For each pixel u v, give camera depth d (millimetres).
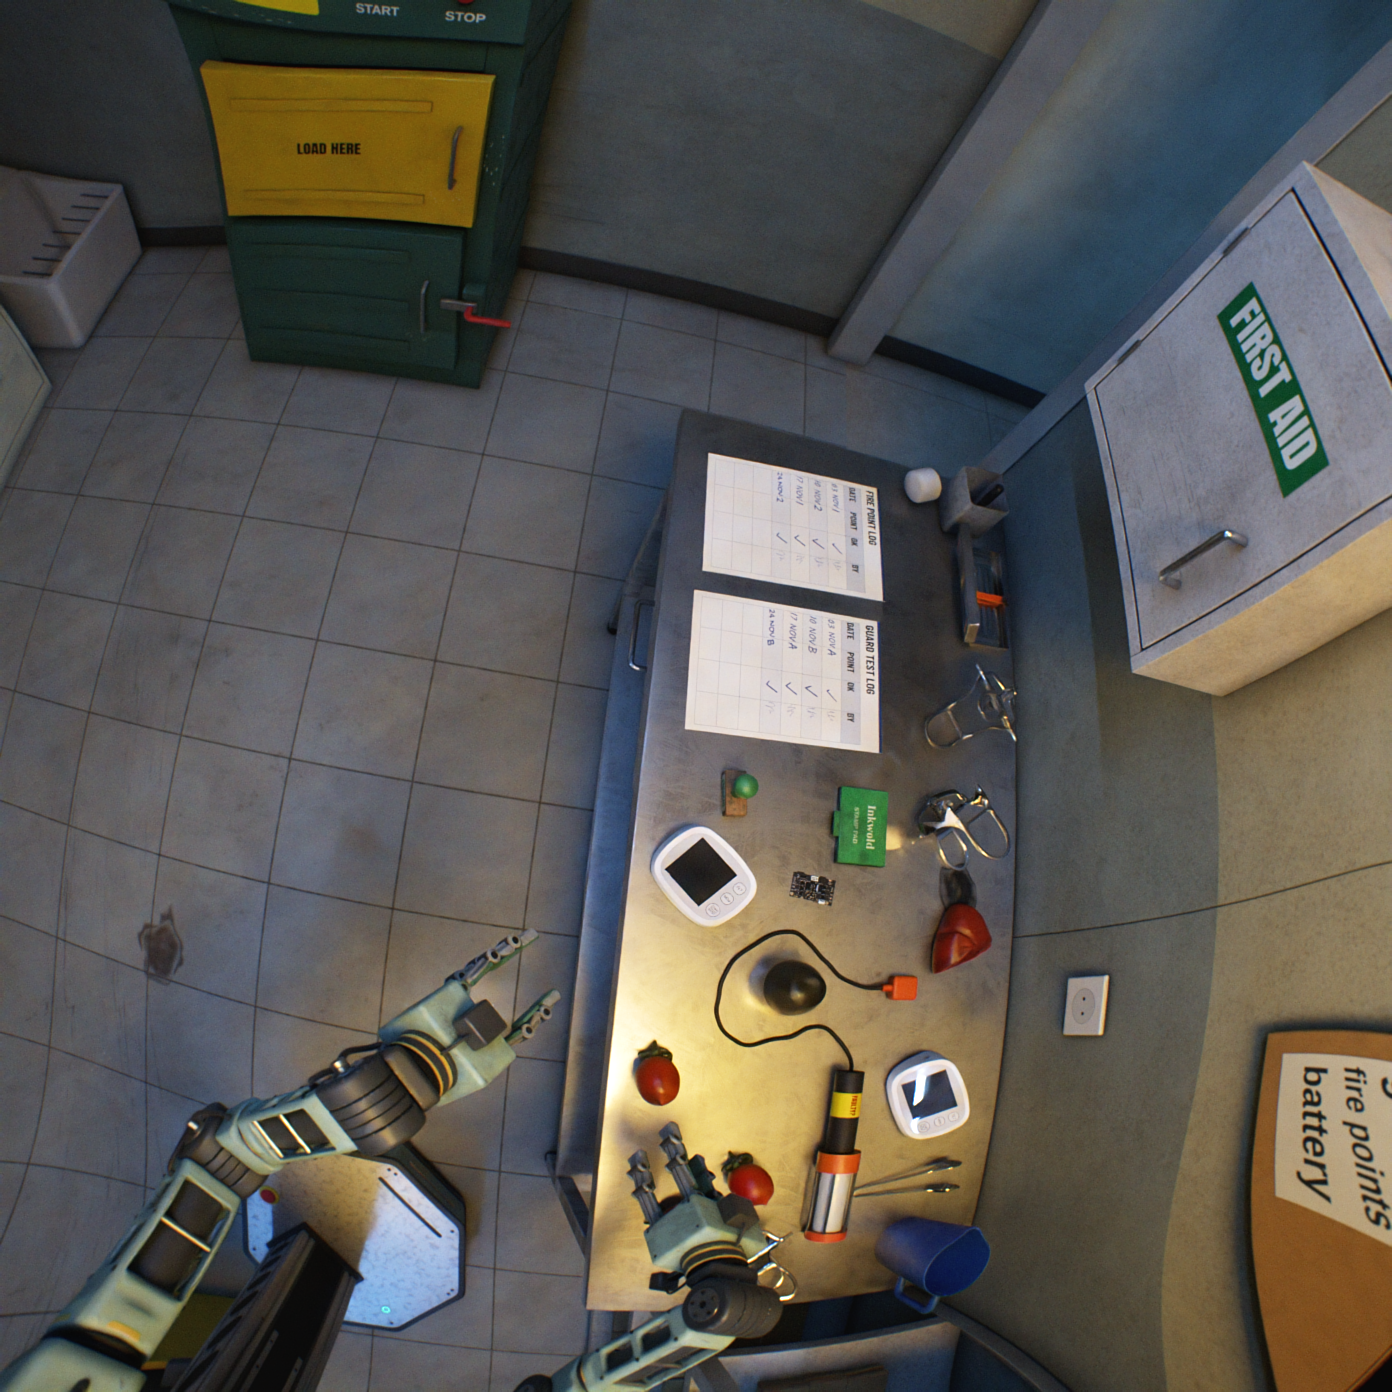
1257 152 1430
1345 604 573
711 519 1261
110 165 1754
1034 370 2583
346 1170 1317
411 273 1729
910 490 1352
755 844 1123
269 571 1920
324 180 1411
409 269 1715
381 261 1677
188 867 1654
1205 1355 546
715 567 1237
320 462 2042
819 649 1238
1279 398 571
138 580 1815
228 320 2102
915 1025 1094
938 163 1809
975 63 1448
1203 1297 560
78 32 1420
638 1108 973
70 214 1871
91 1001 1460
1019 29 1314
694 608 1207
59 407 1871
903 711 1243
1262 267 568
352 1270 1221
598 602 2114
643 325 2438
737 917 1085
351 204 1495
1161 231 1803
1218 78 1299
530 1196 1615
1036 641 1271
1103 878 1000
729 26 1477
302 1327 893
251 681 1829
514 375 2267
